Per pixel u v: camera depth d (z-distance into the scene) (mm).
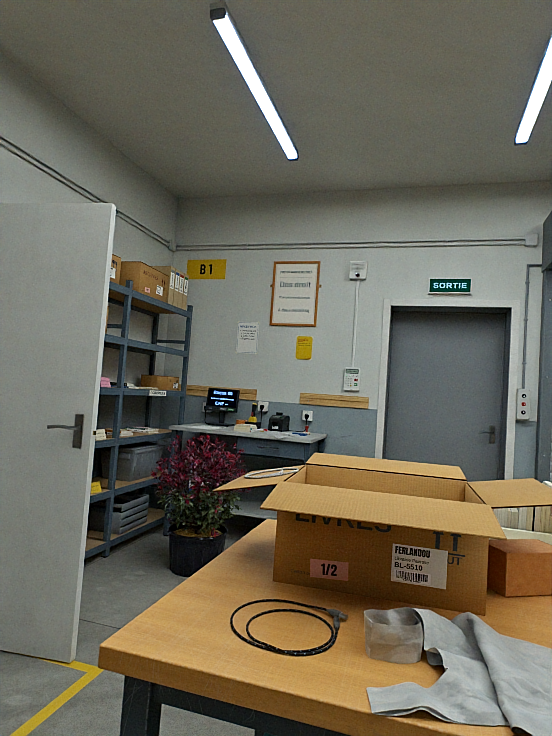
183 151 3924
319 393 4379
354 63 2749
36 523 2201
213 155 3956
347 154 3786
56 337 2247
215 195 4776
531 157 3637
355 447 4255
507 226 4042
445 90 2930
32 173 3128
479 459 4207
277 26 2511
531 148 3512
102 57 2848
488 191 4104
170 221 4811
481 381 4249
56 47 2790
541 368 3810
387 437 4436
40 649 2156
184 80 3010
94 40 2710
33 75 3066
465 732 572
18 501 2224
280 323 4512
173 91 3130
